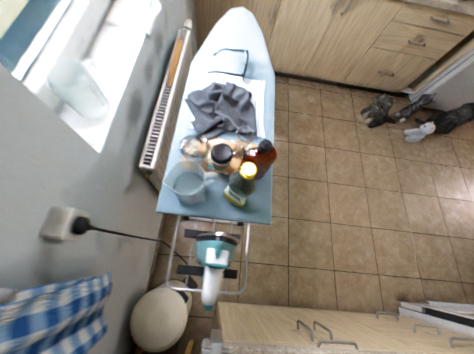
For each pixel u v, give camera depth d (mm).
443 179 1865
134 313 922
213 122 707
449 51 1767
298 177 1686
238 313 999
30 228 386
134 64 706
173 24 1070
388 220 1649
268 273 1395
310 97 2019
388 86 1991
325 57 1770
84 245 560
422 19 1441
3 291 275
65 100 616
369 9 1414
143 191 956
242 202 578
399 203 1718
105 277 541
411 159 1901
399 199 1732
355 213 1635
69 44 594
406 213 1695
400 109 2116
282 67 1900
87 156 523
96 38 718
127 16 769
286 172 1689
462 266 1588
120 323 891
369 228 1604
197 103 735
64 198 463
